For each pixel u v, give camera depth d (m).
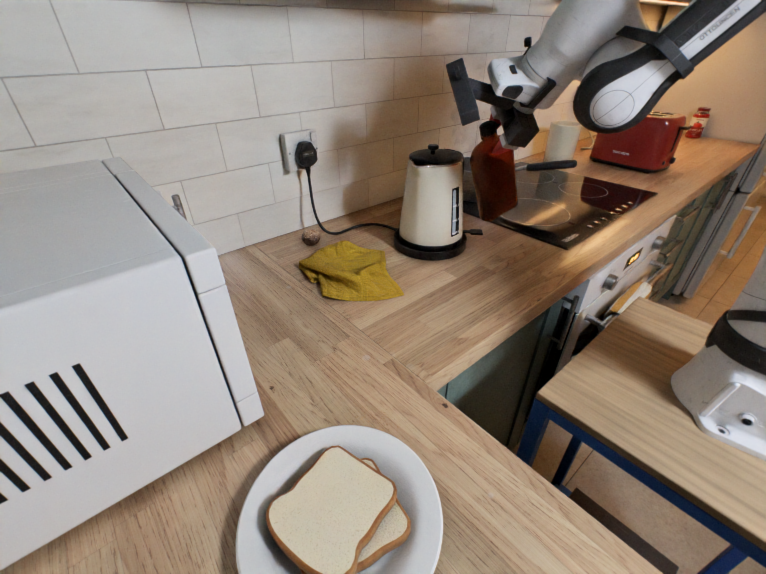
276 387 0.561
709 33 0.432
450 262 0.866
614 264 0.966
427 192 0.807
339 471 0.418
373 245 0.942
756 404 0.498
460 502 0.419
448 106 1.189
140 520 0.407
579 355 0.668
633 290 1.076
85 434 0.354
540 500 0.420
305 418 0.514
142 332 0.347
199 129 0.765
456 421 0.507
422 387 0.557
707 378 0.543
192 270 0.353
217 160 0.813
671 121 1.303
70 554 0.381
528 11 1.239
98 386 0.342
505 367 0.911
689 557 1.156
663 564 0.928
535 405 0.614
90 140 0.662
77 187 0.506
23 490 0.338
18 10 0.548
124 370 0.352
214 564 0.372
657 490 0.502
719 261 2.337
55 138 0.632
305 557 0.348
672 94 1.931
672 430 0.539
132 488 0.414
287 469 0.435
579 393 0.597
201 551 0.382
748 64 1.693
